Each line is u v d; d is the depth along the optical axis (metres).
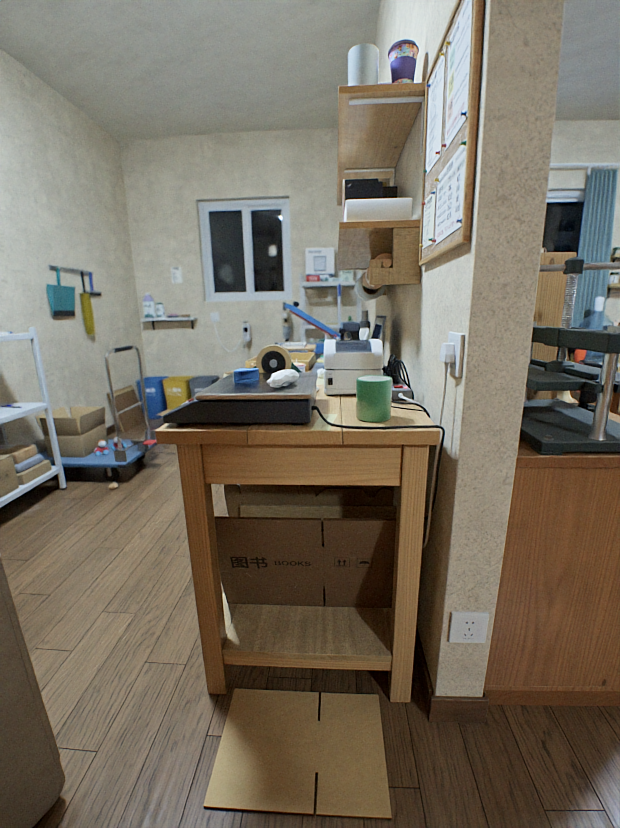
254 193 3.620
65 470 2.661
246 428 0.830
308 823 0.773
